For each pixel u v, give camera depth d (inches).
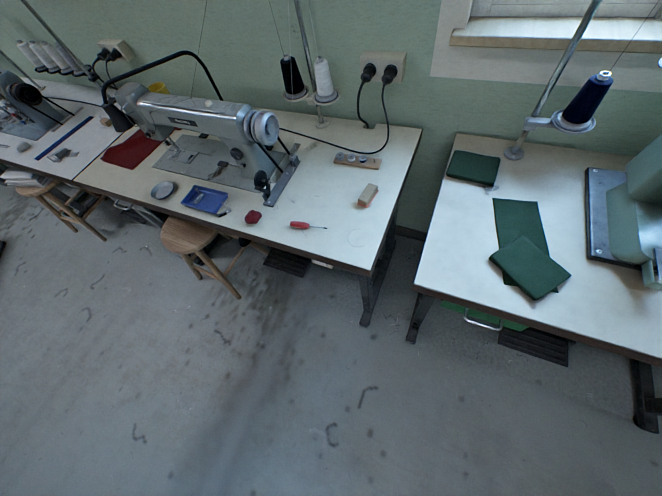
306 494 41.70
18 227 82.51
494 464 40.40
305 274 60.73
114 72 52.90
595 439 40.22
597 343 21.29
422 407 45.21
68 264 72.15
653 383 42.54
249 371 51.98
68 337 61.16
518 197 28.27
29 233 80.45
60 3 43.62
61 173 41.98
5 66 66.62
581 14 25.06
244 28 35.51
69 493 46.12
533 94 29.44
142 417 50.54
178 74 46.88
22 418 53.55
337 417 46.19
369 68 31.45
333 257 27.78
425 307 37.72
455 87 31.82
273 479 43.19
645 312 21.36
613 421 40.94
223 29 36.74
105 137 45.41
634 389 42.50
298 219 30.90
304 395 48.58
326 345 52.39
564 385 44.00
